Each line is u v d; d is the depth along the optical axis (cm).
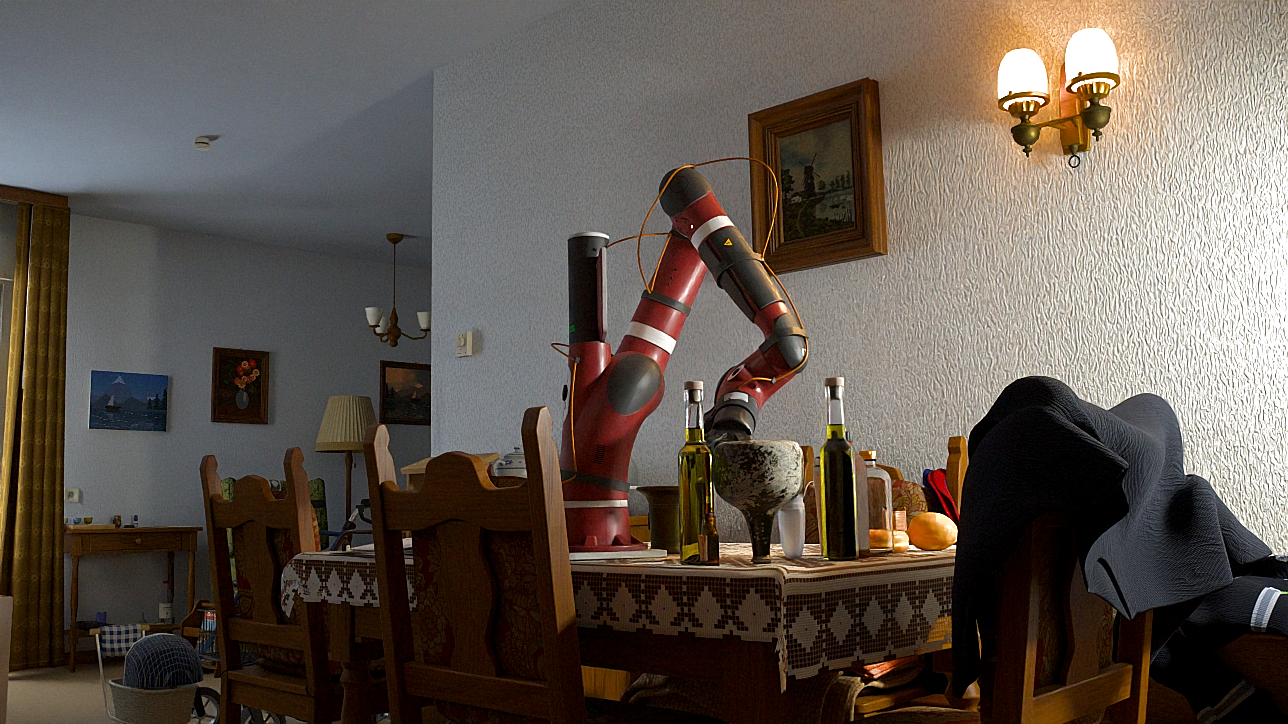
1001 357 276.3
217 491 295.9
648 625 176.5
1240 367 237.6
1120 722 184.0
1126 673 181.1
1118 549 165.0
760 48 337.8
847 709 229.7
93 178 591.9
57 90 466.1
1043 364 268.6
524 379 400.9
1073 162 267.3
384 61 446.6
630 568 180.8
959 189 288.0
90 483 652.6
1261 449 233.3
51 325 614.8
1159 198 252.4
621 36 380.6
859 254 301.2
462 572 188.1
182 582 684.9
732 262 220.1
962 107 289.2
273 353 744.7
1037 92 262.3
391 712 202.2
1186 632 197.3
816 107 317.0
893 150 302.6
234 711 292.4
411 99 489.3
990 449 151.4
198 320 710.3
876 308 302.4
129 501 667.5
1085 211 264.3
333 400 742.0
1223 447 238.7
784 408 320.9
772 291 218.7
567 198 392.8
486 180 425.7
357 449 729.8
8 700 511.0
